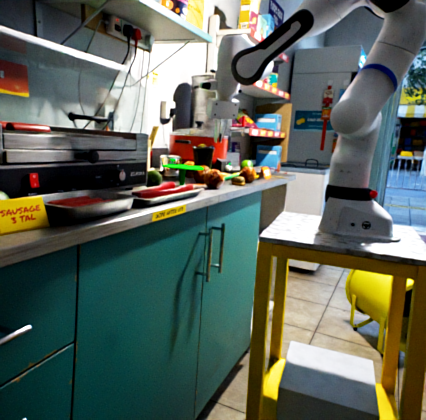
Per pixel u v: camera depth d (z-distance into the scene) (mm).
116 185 1114
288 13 3712
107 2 1211
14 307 648
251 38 2369
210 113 1332
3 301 629
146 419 1076
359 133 1084
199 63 2313
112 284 862
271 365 1503
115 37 1433
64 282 735
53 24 1381
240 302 1662
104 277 834
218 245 1370
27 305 670
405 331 2147
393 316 1370
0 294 623
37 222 713
